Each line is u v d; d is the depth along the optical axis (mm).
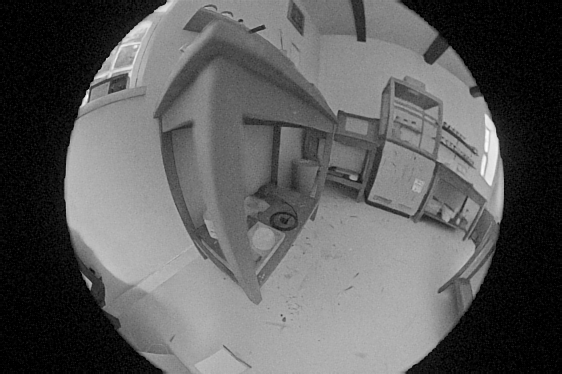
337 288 549
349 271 651
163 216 420
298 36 701
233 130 132
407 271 521
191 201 568
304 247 850
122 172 196
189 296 383
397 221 1116
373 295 452
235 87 107
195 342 153
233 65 88
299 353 210
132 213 259
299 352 216
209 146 115
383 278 543
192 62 65
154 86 190
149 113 235
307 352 212
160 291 311
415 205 1009
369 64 985
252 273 292
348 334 269
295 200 978
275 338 290
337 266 697
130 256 216
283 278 622
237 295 484
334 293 522
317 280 611
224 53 68
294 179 1335
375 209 1351
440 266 371
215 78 81
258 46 76
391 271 574
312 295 522
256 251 532
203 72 82
